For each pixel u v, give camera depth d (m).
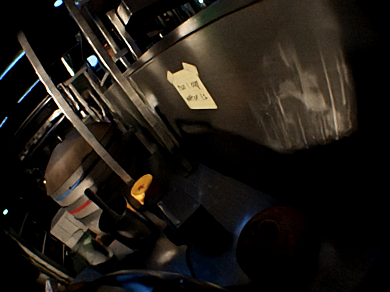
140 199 0.466
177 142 0.721
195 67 0.283
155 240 0.469
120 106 1.193
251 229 0.224
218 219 0.428
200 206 0.323
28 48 0.289
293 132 0.231
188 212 0.323
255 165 0.382
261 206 0.394
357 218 0.226
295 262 0.174
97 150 0.456
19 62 2.777
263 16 0.142
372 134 0.134
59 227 1.991
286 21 0.130
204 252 0.374
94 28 0.946
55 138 5.285
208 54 0.241
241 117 0.298
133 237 0.436
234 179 0.502
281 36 0.147
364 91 0.117
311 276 0.223
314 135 0.204
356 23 0.084
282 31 0.142
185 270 0.356
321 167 0.231
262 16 0.143
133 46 0.573
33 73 3.974
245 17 0.157
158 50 0.315
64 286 1.433
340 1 0.081
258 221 0.228
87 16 0.704
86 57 1.463
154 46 0.314
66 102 0.388
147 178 0.495
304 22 0.119
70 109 0.398
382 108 0.110
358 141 0.154
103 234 0.732
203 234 0.340
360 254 0.195
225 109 0.315
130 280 0.126
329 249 0.240
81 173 0.604
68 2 0.314
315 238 0.190
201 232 0.336
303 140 0.226
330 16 0.097
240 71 0.224
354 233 0.229
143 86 0.538
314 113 0.183
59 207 3.023
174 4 0.726
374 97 0.112
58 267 1.432
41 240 1.641
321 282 0.204
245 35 0.175
